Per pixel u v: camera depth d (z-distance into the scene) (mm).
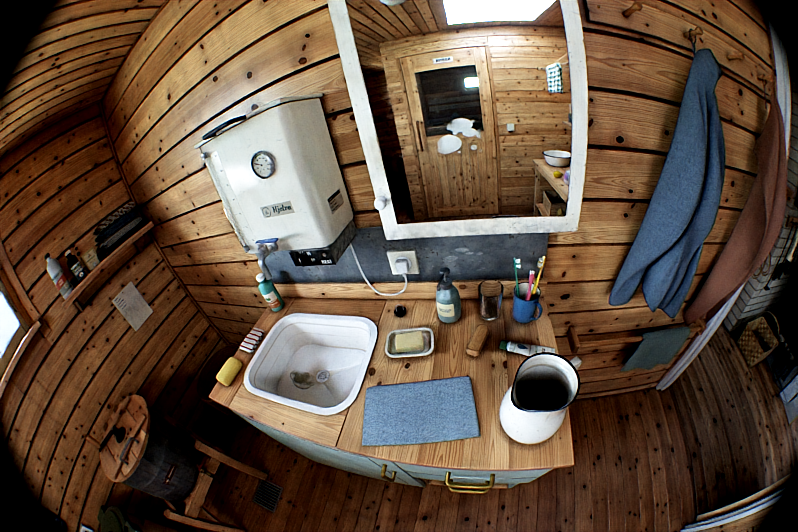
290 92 524
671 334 633
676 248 426
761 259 269
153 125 612
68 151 410
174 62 454
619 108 389
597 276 672
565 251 651
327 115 563
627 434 851
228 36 419
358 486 999
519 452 404
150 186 807
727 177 334
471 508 830
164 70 468
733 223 392
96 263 628
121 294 822
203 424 1207
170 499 501
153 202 867
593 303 737
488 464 401
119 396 691
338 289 885
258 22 399
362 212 721
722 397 640
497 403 506
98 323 661
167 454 568
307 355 872
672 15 166
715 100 203
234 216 576
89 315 612
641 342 686
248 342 780
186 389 1162
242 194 529
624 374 954
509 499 821
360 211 726
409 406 542
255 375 704
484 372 578
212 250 965
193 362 1253
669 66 266
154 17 317
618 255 612
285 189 501
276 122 411
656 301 520
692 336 715
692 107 247
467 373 587
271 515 844
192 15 353
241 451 1169
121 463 366
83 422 409
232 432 1282
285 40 435
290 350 872
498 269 714
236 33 415
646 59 287
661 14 182
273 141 436
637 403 955
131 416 559
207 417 1256
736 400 547
